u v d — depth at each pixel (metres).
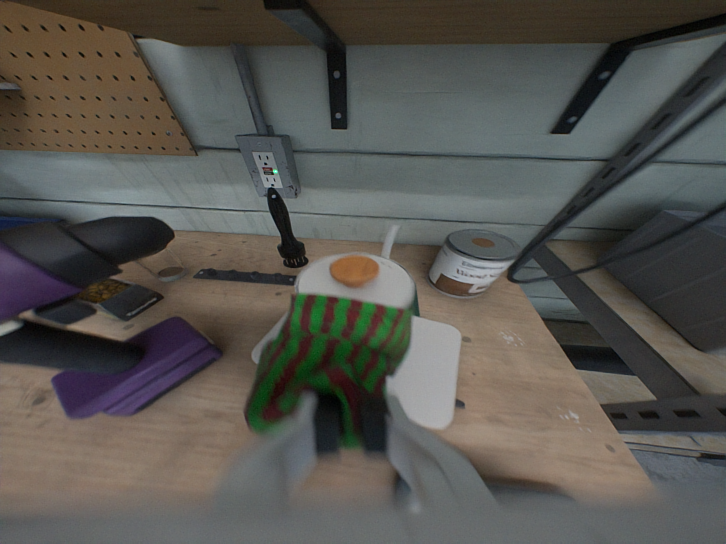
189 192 0.471
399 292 0.152
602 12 0.159
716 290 0.250
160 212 0.530
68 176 0.469
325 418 0.070
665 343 0.265
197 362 0.257
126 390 0.205
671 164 0.336
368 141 0.351
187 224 0.556
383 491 0.192
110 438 0.220
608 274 0.371
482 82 0.279
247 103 0.324
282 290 0.393
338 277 0.140
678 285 0.283
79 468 0.202
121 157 0.419
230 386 0.261
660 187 0.363
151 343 0.236
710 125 0.291
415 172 0.384
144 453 0.211
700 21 0.170
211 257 0.473
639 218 0.413
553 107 0.292
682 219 0.290
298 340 0.128
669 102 0.272
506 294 0.390
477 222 0.469
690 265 0.275
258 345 0.276
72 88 0.313
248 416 0.091
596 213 0.414
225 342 0.308
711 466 0.808
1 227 0.529
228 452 0.212
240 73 0.280
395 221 0.479
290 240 0.396
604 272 0.375
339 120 0.322
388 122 0.326
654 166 0.338
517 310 0.360
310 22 0.161
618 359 0.523
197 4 0.153
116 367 0.202
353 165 0.385
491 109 0.301
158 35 0.230
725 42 0.233
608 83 0.268
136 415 0.236
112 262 0.166
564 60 0.256
